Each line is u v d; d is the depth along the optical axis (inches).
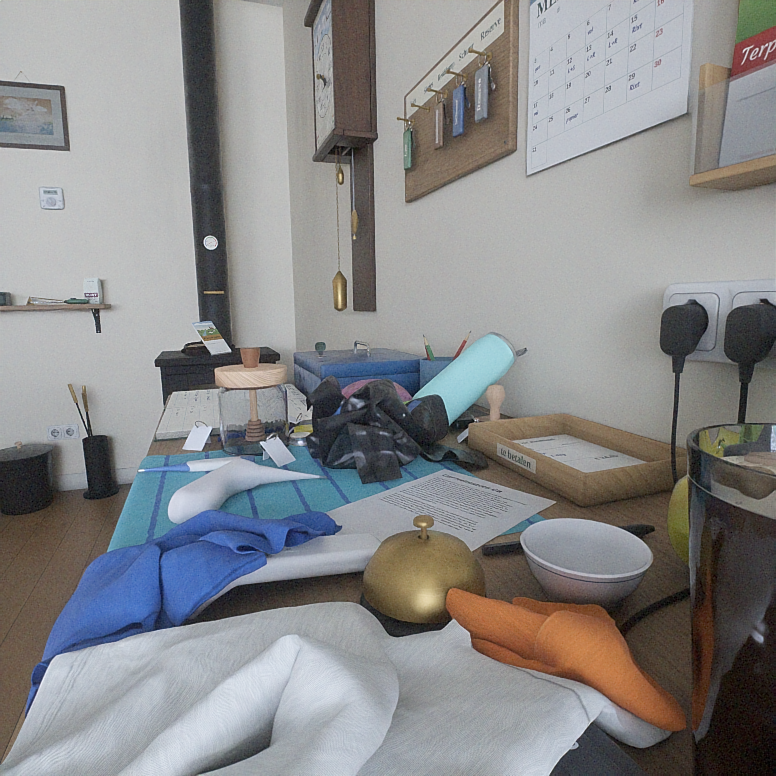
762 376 19.16
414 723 7.59
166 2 97.75
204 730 6.92
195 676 9.37
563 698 7.52
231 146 105.87
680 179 21.83
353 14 53.99
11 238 95.06
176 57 99.86
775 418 18.80
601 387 27.28
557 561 14.74
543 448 26.78
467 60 36.28
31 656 54.16
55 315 99.54
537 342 32.29
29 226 95.78
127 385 105.98
